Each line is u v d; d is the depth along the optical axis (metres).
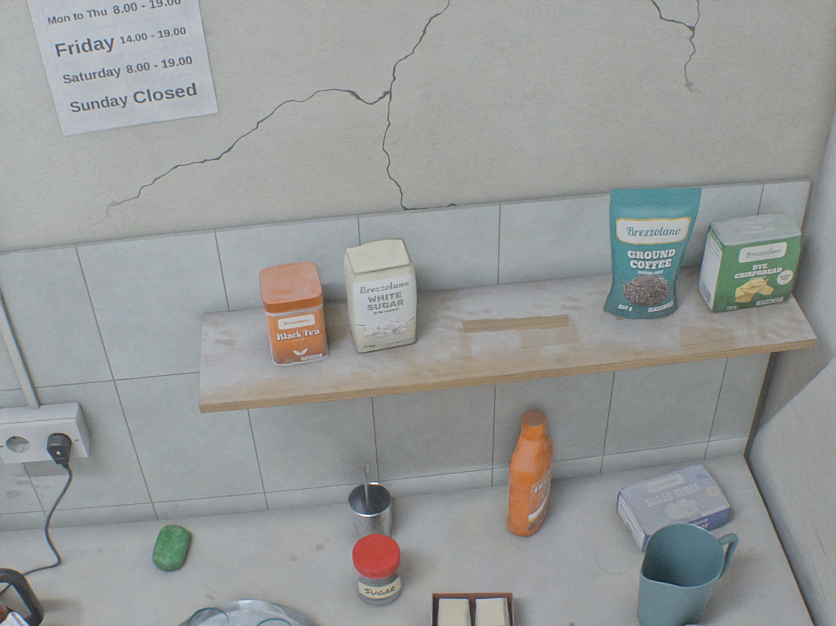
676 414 1.842
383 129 1.415
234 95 1.354
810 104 1.464
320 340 1.461
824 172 1.535
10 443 1.650
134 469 1.767
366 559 1.667
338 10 1.295
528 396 1.764
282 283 1.432
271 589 1.745
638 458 1.906
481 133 1.437
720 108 1.453
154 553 1.767
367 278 1.409
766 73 1.423
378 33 1.323
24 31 1.252
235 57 1.319
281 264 1.527
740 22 1.367
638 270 1.468
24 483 1.761
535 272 1.594
